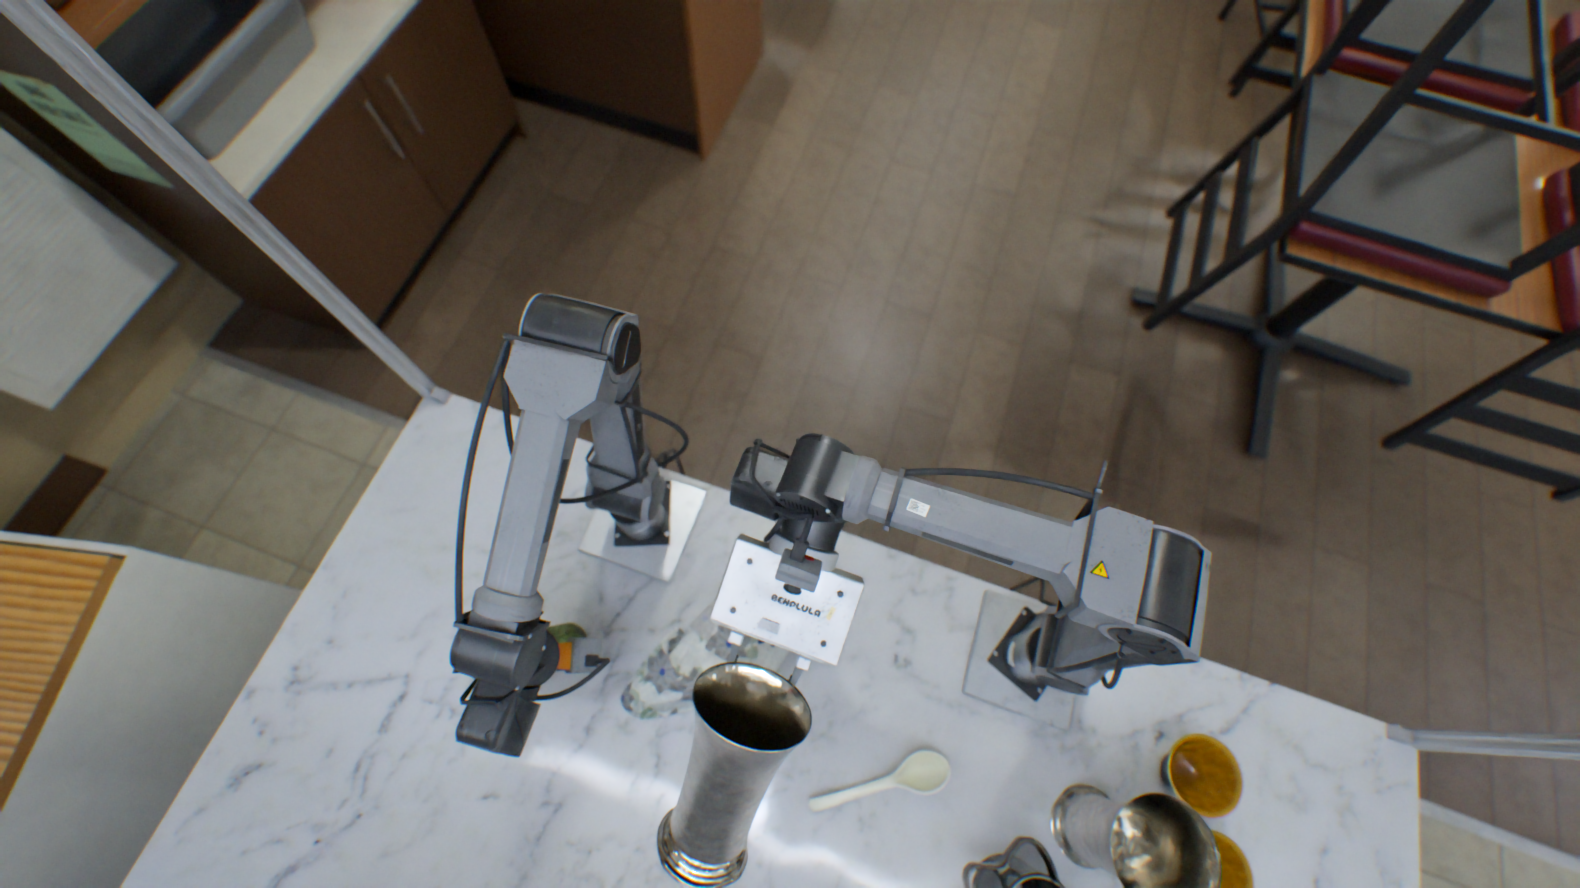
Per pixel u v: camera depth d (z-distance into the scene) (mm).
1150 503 1829
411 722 823
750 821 583
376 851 771
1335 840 797
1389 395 1973
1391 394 1974
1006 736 833
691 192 2202
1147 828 730
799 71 2423
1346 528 1815
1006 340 2015
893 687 851
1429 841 1535
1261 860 788
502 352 526
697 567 903
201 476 1798
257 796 790
